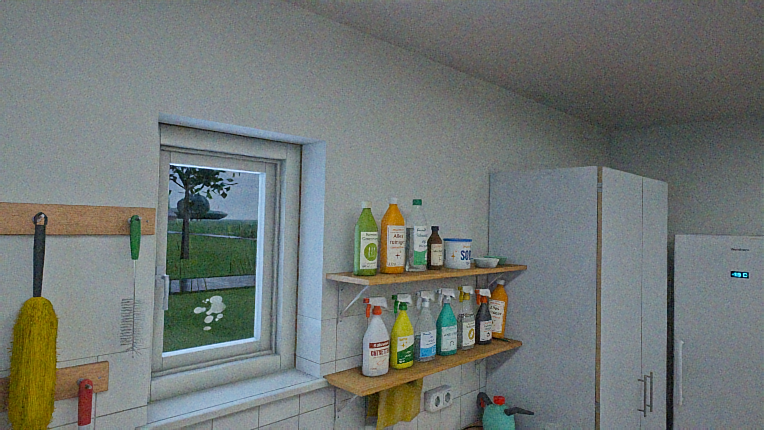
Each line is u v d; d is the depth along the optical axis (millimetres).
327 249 1667
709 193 3068
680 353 2548
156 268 1462
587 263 2020
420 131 2017
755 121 2915
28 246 1073
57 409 1110
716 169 3047
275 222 1742
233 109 1422
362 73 1787
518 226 2255
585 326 2016
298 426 1578
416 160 1999
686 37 1765
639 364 2302
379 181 1846
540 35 1779
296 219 1756
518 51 1949
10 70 1052
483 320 2120
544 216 2165
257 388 1525
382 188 1858
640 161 3367
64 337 1120
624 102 2700
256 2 1478
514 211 2274
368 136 1807
